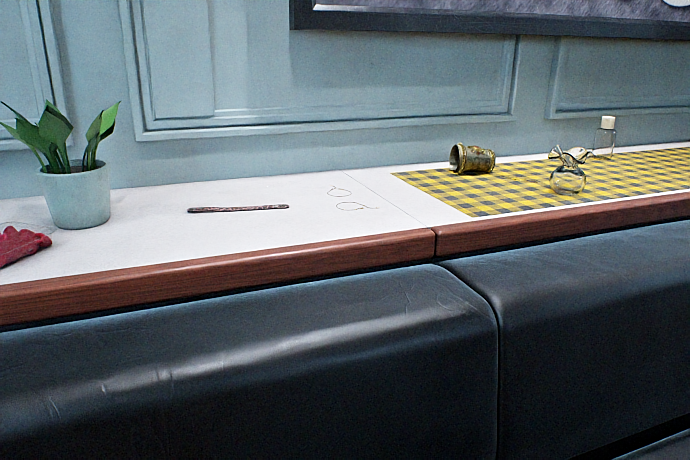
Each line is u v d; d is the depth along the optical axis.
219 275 0.794
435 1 1.235
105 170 0.923
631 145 1.746
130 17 1.067
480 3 1.281
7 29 0.997
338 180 1.263
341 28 1.157
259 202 1.089
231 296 0.803
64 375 0.602
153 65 1.104
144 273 0.753
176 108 1.152
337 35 1.246
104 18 1.054
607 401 0.895
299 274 0.846
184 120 1.170
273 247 0.855
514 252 0.974
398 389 0.725
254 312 0.742
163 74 1.118
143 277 0.751
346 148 1.356
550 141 1.606
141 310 0.767
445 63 1.379
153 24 1.077
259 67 1.204
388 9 1.189
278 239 0.890
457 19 1.254
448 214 1.026
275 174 1.308
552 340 0.820
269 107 1.245
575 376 0.854
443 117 1.406
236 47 1.170
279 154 1.294
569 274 0.880
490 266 0.904
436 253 0.943
